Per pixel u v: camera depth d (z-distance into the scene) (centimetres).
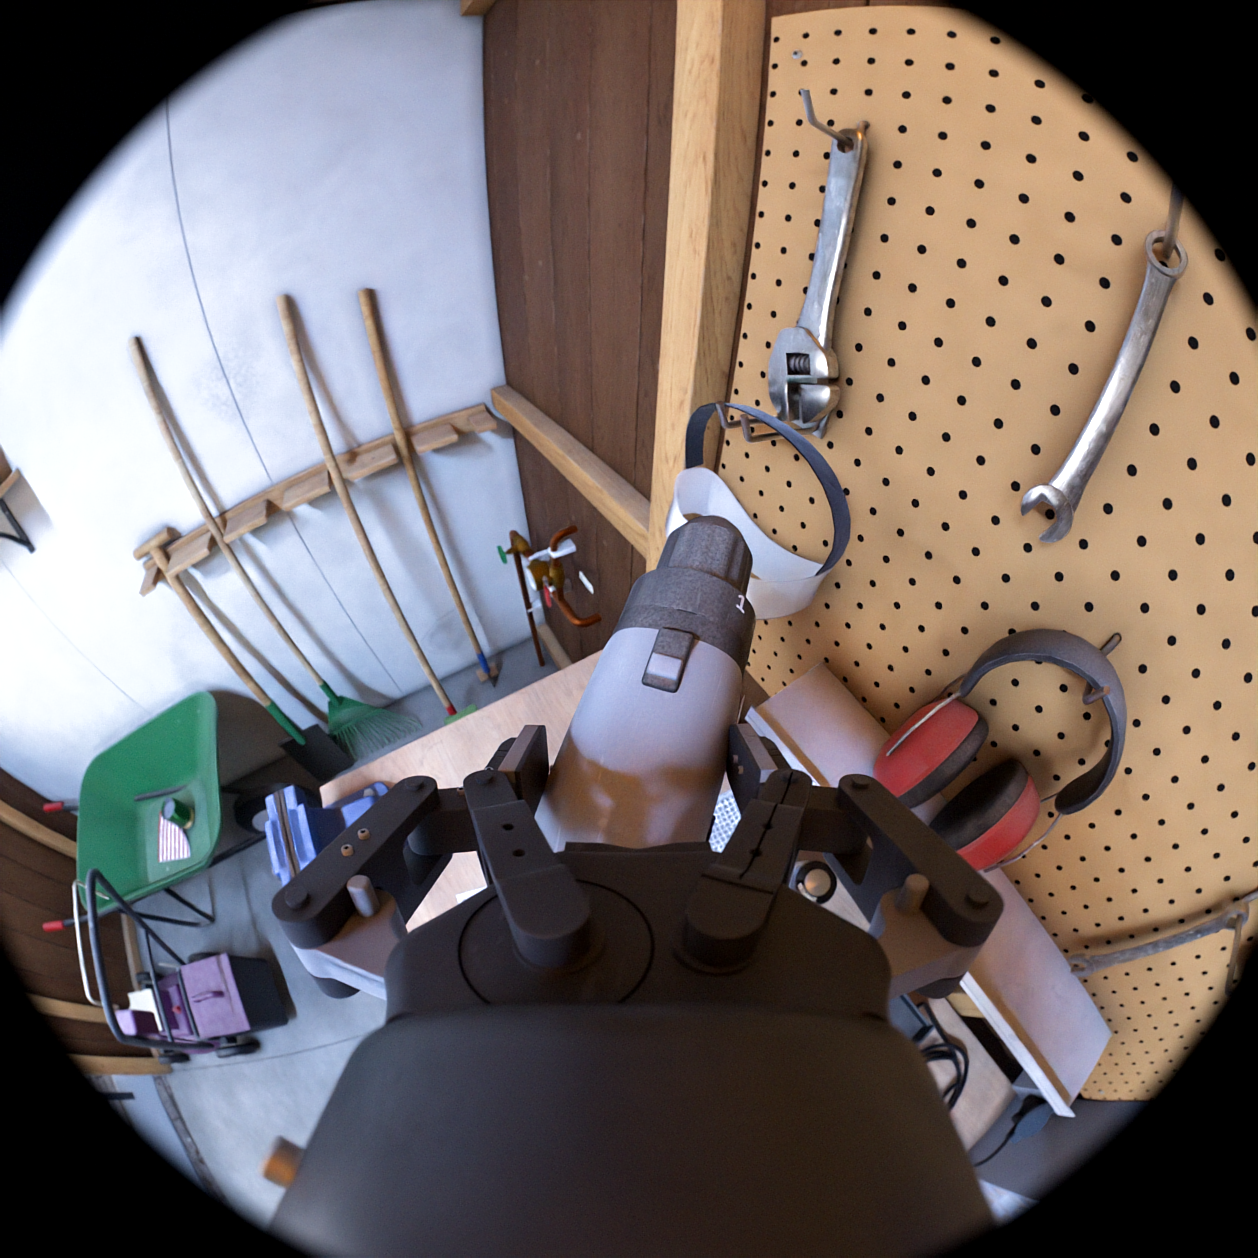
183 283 37.7
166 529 66.0
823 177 15.7
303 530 96.4
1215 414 5.1
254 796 100.0
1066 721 18.1
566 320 64.1
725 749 14.8
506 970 5.1
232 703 112.1
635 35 17.8
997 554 19.9
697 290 32.8
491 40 28.5
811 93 11.4
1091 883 16.5
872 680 33.4
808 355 23.4
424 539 123.1
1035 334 12.1
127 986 53.3
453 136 47.9
